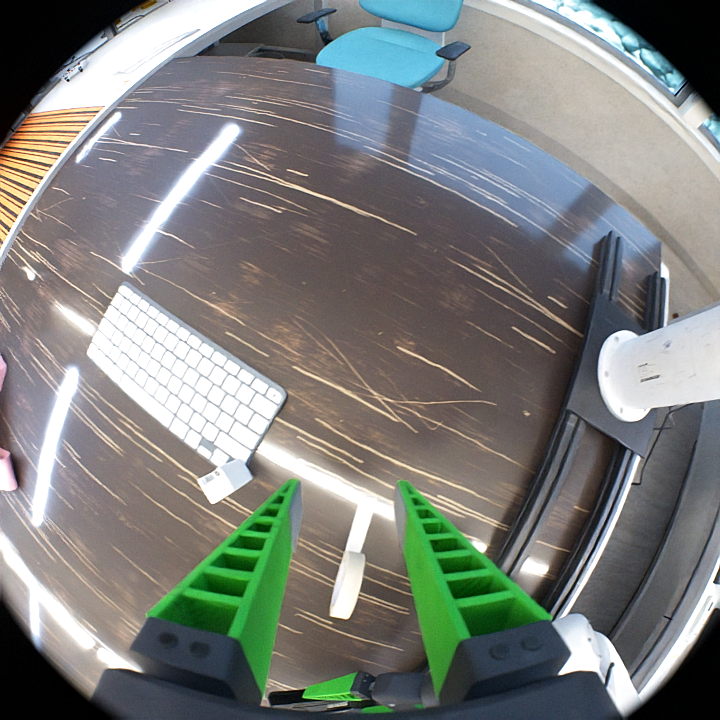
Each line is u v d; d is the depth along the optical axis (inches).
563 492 15.34
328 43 38.55
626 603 45.97
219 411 14.70
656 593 35.81
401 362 15.85
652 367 11.40
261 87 18.47
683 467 51.31
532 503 14.20
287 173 17.14
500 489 15.22
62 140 19.49
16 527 12.43
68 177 16.71
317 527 14.50
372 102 18.52
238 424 14.67
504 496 15.17
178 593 2.32
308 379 15.49
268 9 27.36
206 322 15.61
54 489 13.48
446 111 18.78
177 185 16.76
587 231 17.92
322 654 13.35
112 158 17.04
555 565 14.70
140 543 13.63
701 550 48.30
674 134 32.73
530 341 16.42
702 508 38.72
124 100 18.29
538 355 16.34
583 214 18.13
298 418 15.21
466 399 15.77
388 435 15.33
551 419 15.88
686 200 44.11
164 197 16.59
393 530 14.68
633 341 13.39
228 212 16.58
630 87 30.91
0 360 13.70
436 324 16.23
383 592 14.15
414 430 15.42
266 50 49.78
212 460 14.45
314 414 15.28
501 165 18.20
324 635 13.57
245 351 15.51
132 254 15.94
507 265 17.00
